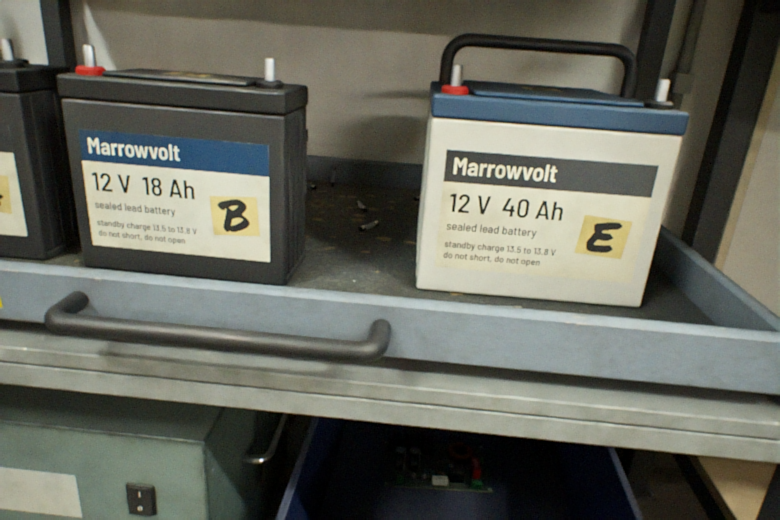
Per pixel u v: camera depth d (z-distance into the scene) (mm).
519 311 390
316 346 361
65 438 507
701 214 829
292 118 458
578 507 759
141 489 518
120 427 505
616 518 628
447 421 411
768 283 933
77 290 406
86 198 473
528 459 897
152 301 405
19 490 533
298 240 517
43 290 409
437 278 495
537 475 865
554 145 448
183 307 405
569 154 450
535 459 898
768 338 381
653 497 1001
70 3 859
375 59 855
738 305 447
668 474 1069
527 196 464
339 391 409
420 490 820
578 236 473
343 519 761
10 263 408
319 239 607
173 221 473
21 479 528
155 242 481
